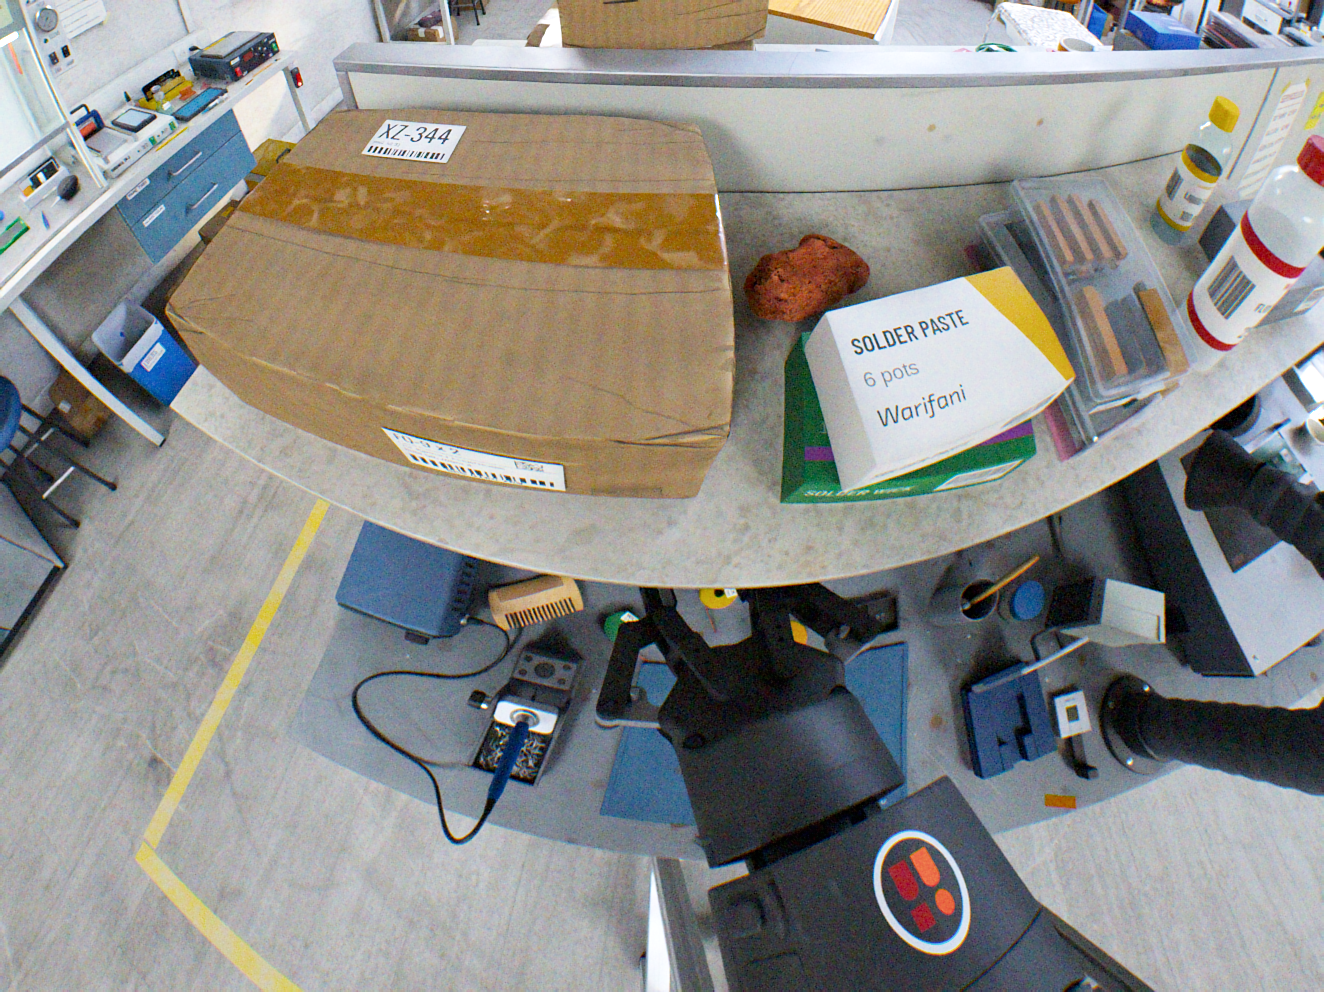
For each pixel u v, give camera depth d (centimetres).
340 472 17.4
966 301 15.5
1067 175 27.5
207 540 61.4
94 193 90.5
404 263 19.9
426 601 24.1
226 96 139.6
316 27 267.3
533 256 19.9
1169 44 33.4
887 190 33.1
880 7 162.8
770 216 32.7
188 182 122.3
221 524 67.8
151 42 158.8
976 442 10.7
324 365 14.8
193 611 38.3
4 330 73.5
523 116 30.6
